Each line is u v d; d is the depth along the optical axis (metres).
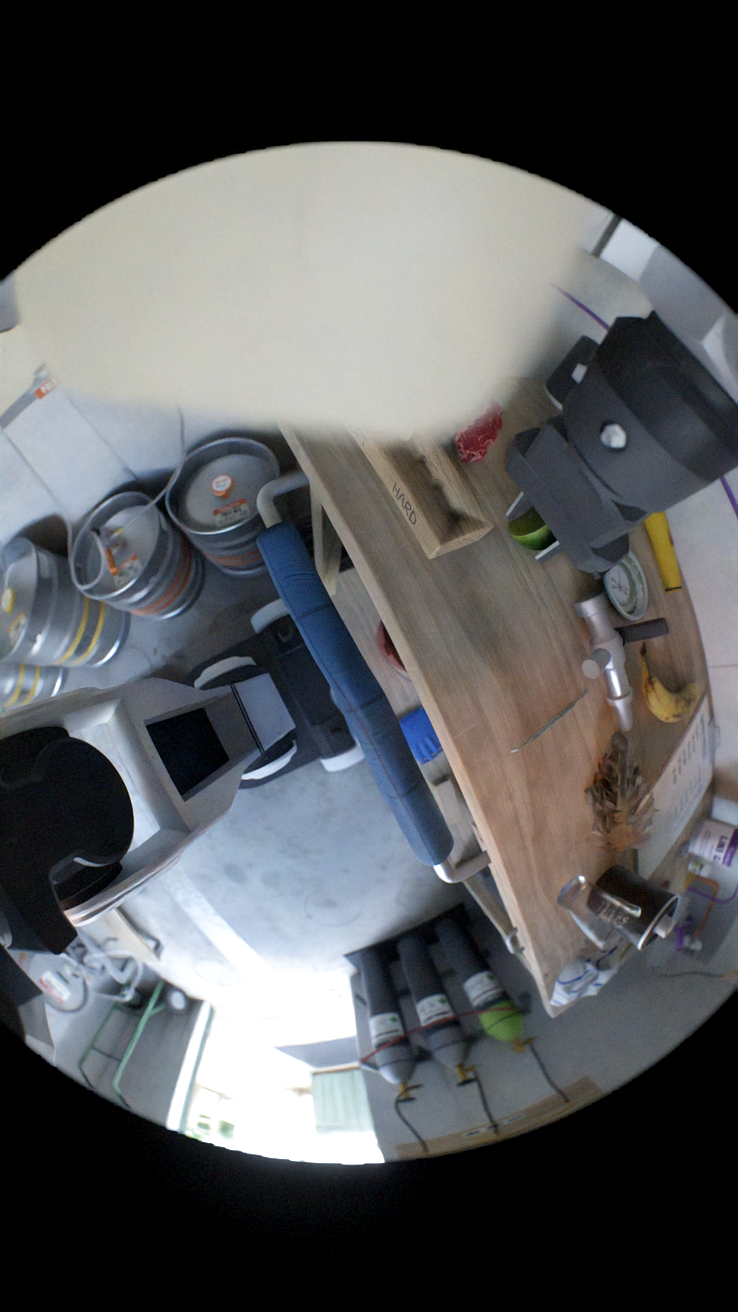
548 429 0.124
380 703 0.296
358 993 0.846
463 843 0.881
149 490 0.830
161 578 0.786
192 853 0.985
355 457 0.251
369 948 1.000
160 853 0.179
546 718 0.248
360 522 0.245
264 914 0.987
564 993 0.193
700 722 0.278
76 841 0.114
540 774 0.243
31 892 0.059
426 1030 0.483
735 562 0.193
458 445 0.254
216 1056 0.733
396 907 1.047
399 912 1.045
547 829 0.240
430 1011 0.560
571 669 0.255
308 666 0.911
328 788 1.071
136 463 0.687
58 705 0.159
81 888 0.109
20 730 0.127
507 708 0.244
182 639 1.062
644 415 0.057
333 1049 0.869
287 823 1.043
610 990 0.319
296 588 0.291
